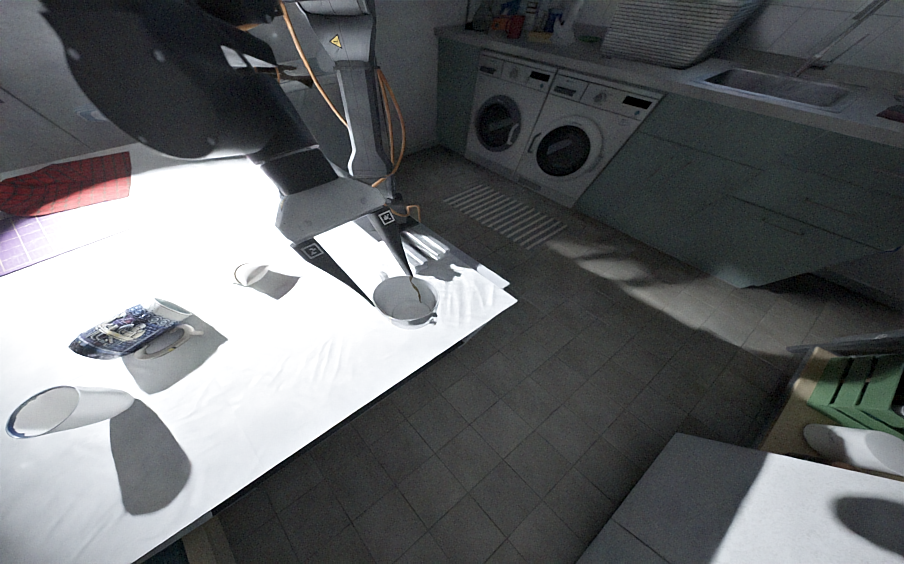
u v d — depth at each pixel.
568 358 1.202
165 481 0.344
